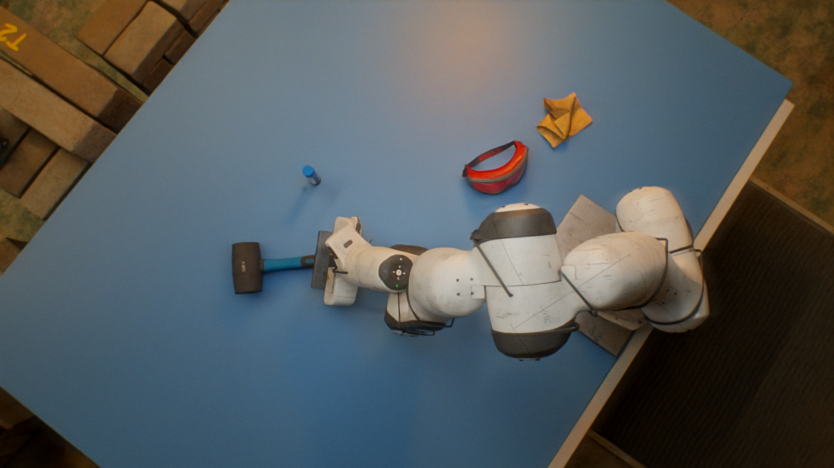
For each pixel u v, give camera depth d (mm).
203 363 1257
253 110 1350
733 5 2335
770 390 2087
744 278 2152
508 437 1235
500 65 1370
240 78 1362
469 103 1354
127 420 1237
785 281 2151
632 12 1393
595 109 1353
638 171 1330
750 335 2119
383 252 1028
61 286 1282
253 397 1246
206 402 1244
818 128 2253
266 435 1234
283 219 1309
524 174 1328
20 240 2170
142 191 1318
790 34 2316
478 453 1230
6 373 1252
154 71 1597
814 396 2085
